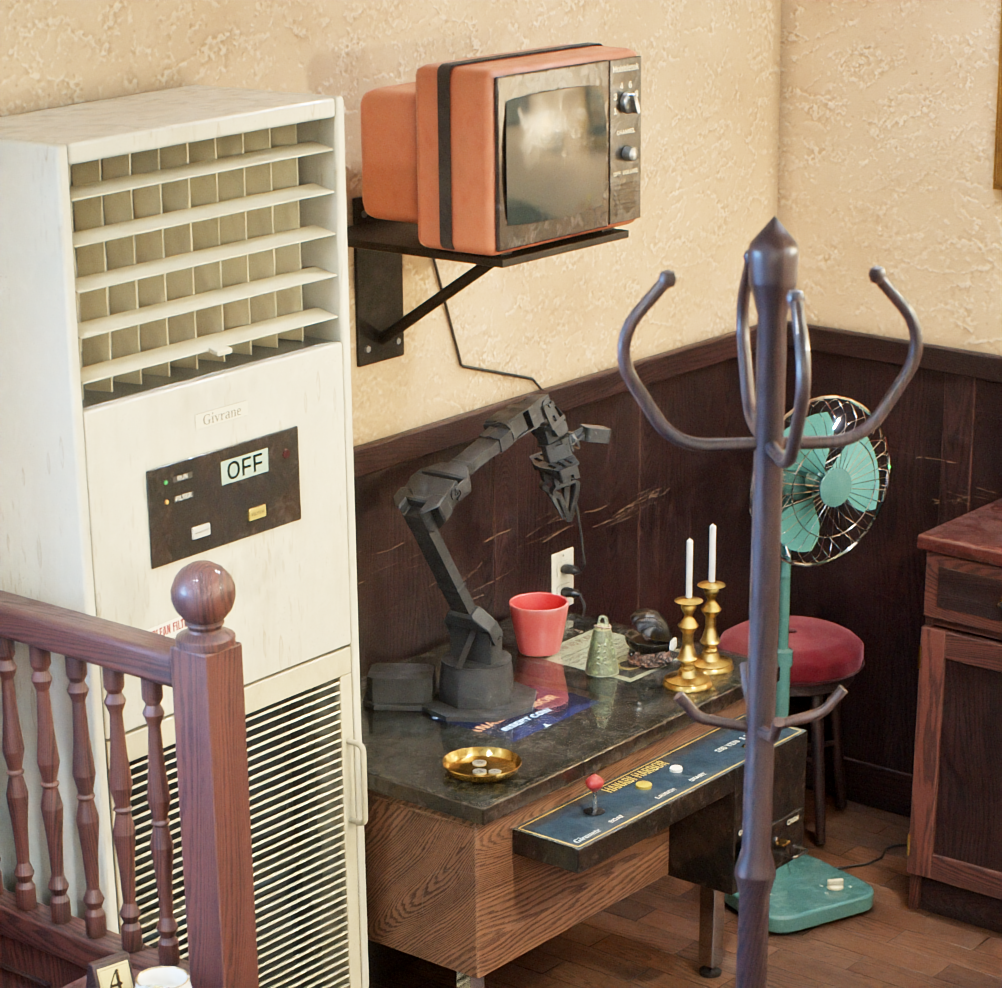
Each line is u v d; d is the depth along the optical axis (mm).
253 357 3876
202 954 3572
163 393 3695
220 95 3863
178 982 3465
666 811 4354
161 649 3442
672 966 5010
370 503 4607
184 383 3732
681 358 5207
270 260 3869
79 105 3815
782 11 5198
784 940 5105
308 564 4032
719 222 5223
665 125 4998
